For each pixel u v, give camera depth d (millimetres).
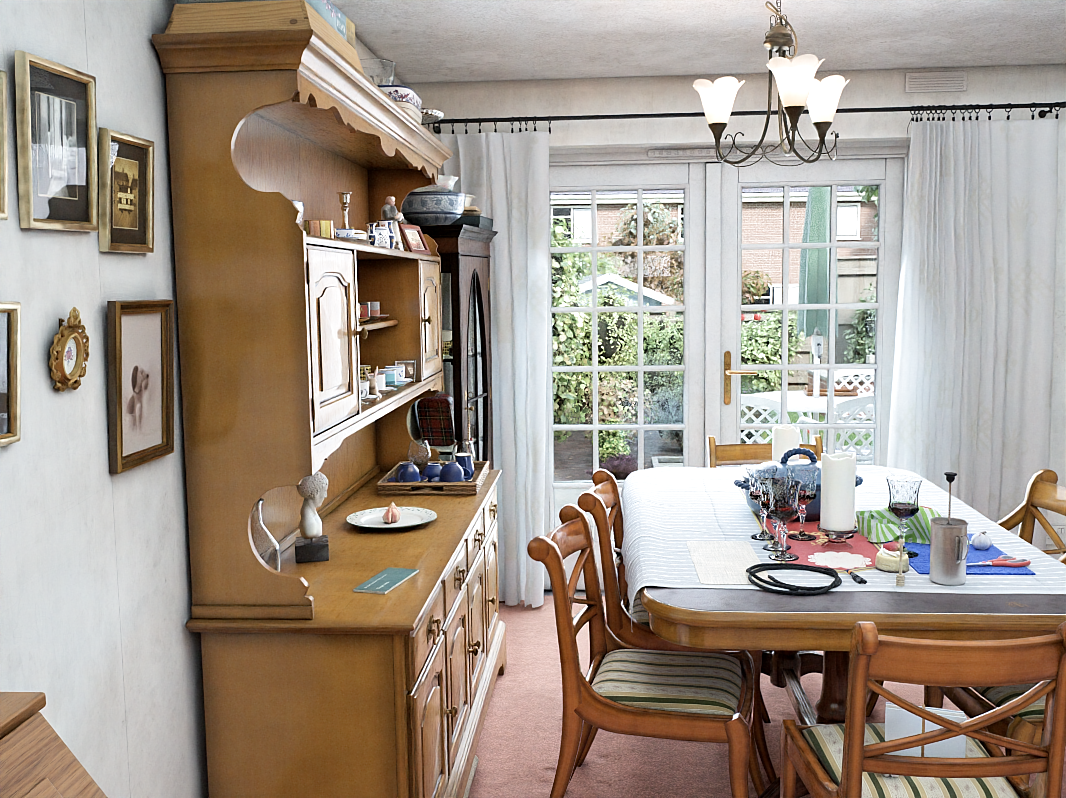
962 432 4431
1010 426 4435
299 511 2890
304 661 2156
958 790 2000
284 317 2085
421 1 3238
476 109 4526
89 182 1742
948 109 4290
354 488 3466
